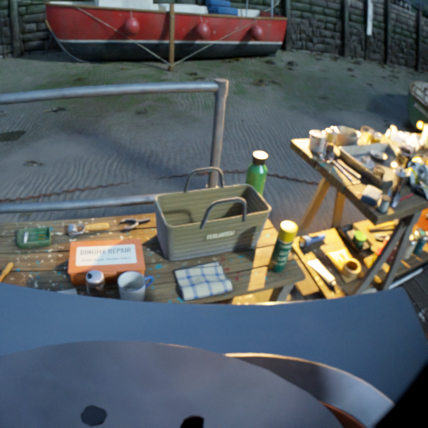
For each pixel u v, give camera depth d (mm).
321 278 1261
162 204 1239
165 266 1124
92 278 951
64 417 241
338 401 209
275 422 211
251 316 400
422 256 1195
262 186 1290
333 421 189
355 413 187
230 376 273
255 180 1275
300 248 1464
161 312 425
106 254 1097
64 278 1088
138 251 1104
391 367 254
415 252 1217
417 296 1224
